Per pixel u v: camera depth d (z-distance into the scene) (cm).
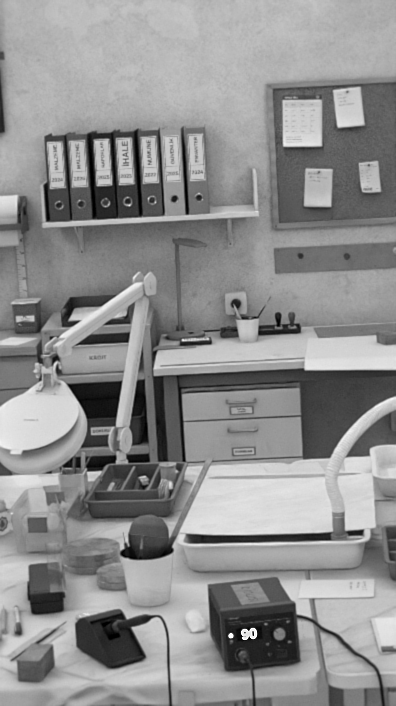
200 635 280.3
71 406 351.0
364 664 262.5
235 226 591.5
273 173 585.7
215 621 269.5
